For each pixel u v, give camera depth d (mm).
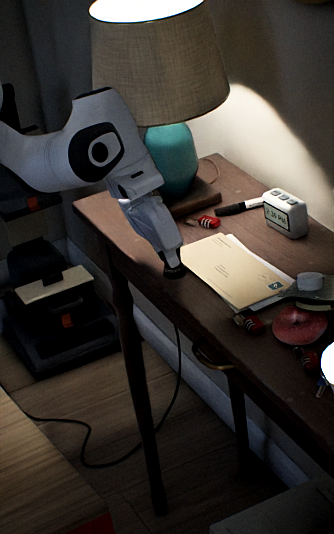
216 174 2406
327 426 1681
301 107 2131
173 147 2225
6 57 3468
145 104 2103
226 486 2810
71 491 1926
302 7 2004
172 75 2083
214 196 2285
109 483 2879
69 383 3260
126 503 2807
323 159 2123
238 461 2814
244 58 2268
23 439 2061
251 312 1959
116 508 2797
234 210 2251
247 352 1865
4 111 3222
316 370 1792
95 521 1885
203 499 2782
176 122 2115
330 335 1871
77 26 3058
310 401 1736
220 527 2258
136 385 2562
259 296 1985
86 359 3313
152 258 2155
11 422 2108
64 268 3396
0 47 3447
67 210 3707
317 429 1678
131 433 3035
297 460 2702
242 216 2242
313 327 1853
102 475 2908
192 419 3049
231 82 2355
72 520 1865
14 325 3388
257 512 2279
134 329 2500
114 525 2747
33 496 1928
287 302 1970
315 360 1797
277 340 1881
